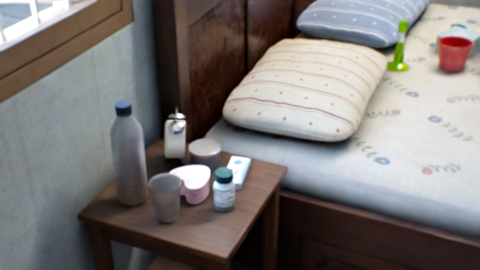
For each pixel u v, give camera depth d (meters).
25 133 1.285
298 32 2.679
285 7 2.453
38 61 1.279
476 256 1.596
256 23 2.201
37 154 1.333
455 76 2.168
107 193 1.551
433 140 1.823
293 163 1.747
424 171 1.695
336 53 2.005
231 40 2.027
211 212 1.486
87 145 1.492
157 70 1.725
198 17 1.743
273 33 2.387
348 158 1.737
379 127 1.880
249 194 1.545
